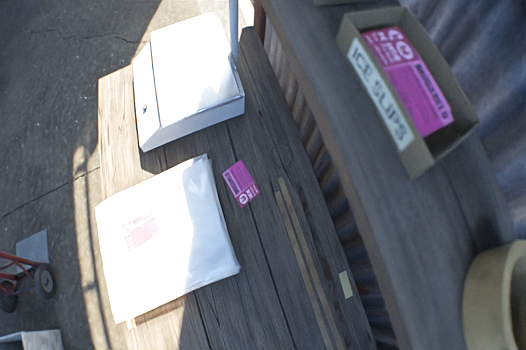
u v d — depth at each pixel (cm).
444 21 30.9
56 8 197.0
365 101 22.8
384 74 19.7
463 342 16.0
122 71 74.0
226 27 200.3
